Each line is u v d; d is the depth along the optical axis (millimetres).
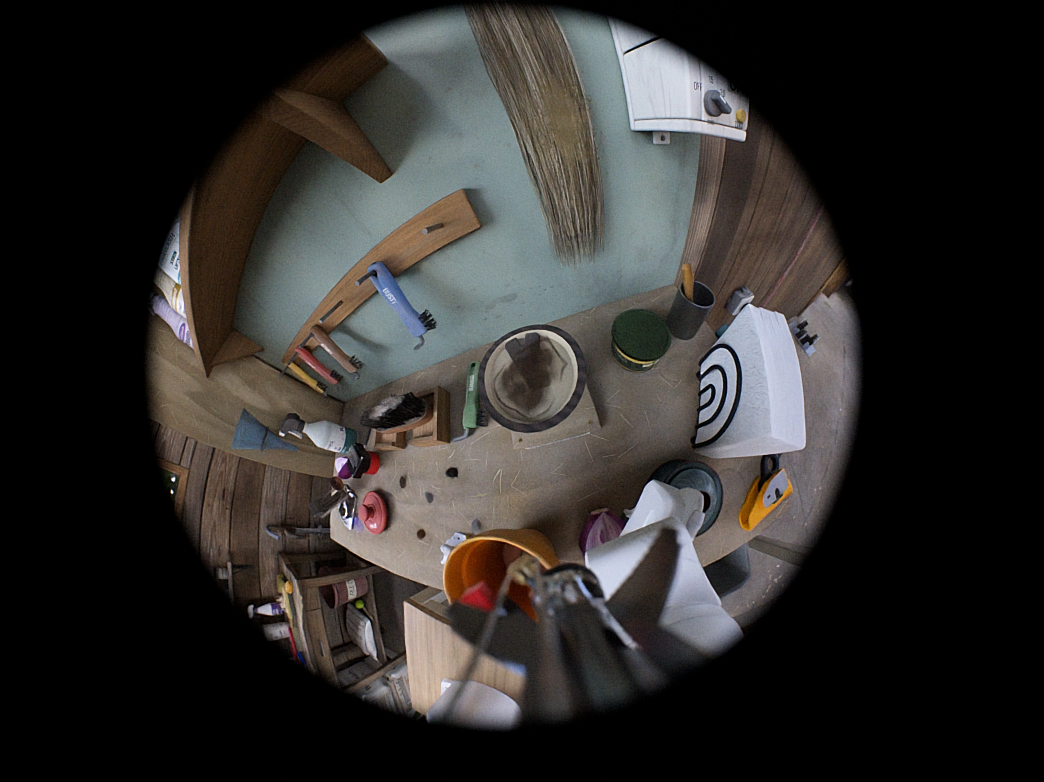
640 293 363
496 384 207
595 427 267
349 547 305
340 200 147
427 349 444
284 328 280
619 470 235
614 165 154
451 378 452
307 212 138
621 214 217
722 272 303
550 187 173
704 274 318
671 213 199
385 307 320
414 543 277
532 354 199
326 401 584
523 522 248
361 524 335
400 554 269
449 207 189
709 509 110
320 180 113
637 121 88
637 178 163
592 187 170
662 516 96
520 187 189
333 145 68
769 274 265
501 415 179
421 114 94
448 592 126
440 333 406
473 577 161
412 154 132
